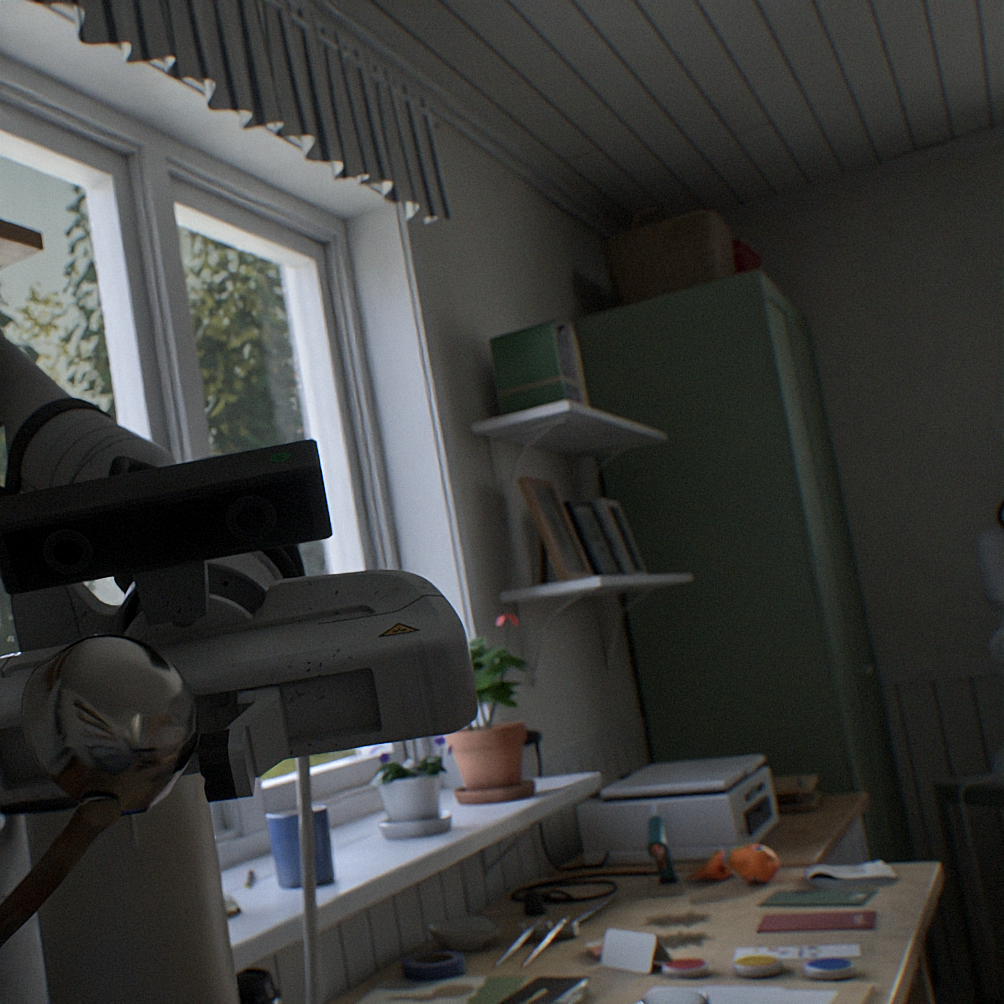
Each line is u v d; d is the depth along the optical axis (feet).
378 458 8.509
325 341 8.447
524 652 9.016
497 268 10.043
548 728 9.148
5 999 3.614
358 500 8.387
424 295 8.526
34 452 2.455
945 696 12.164
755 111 10.651
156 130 6.883
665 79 9.757
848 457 12.627
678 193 12.429
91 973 3.079
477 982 5.798
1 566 1.549
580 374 9.290
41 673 1.290
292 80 6.837
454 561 8.264
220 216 7.522
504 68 9.167
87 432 2.416
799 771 10.365
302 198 8.178
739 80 9.977
